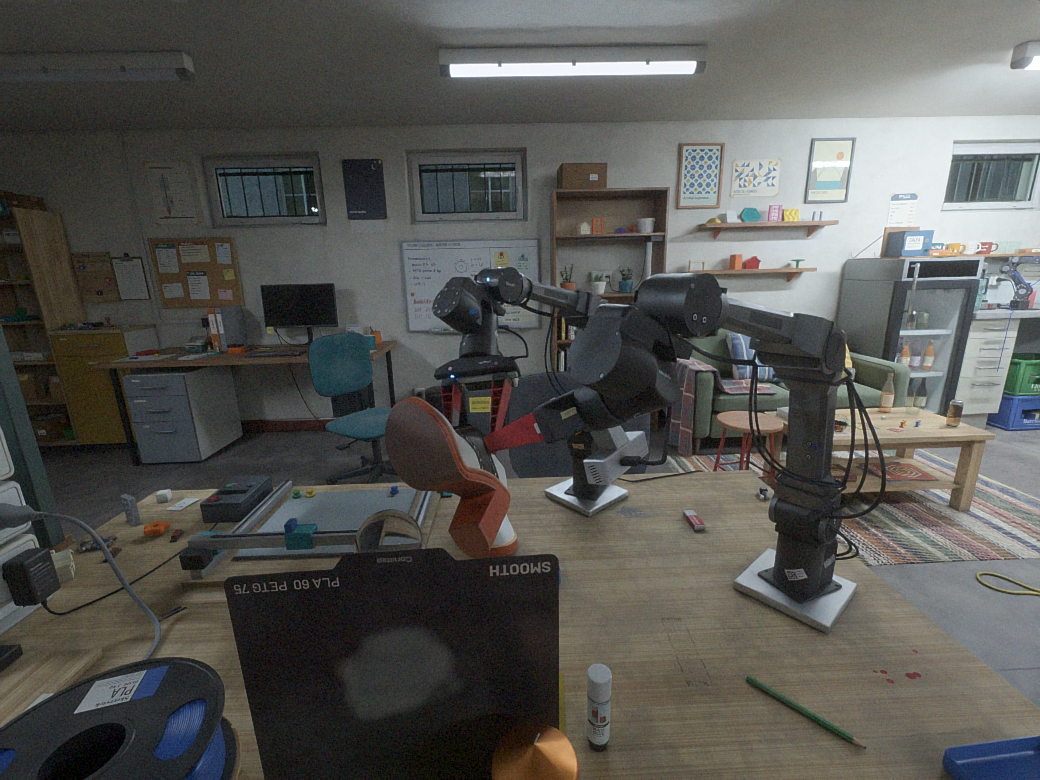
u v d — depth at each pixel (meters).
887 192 3.565
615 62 2.246
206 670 0.462
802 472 0.676
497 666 0.415
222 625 0.702
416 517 0.936
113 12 1.848
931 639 0.645
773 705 0.554
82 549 0.898
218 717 0.412
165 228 3.461
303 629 0.389
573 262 3.617
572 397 0.456
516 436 0.508
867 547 2.100
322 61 2.315
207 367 3.338
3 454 0.685
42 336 3.614
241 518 0.994
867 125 3.443
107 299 3.550
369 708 0.413
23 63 2.165
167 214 3.434
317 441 3.625
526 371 3.820
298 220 3.550
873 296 3.390
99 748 0.413
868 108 3.222
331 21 1.952
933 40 2.249
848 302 3.640
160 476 3.051
